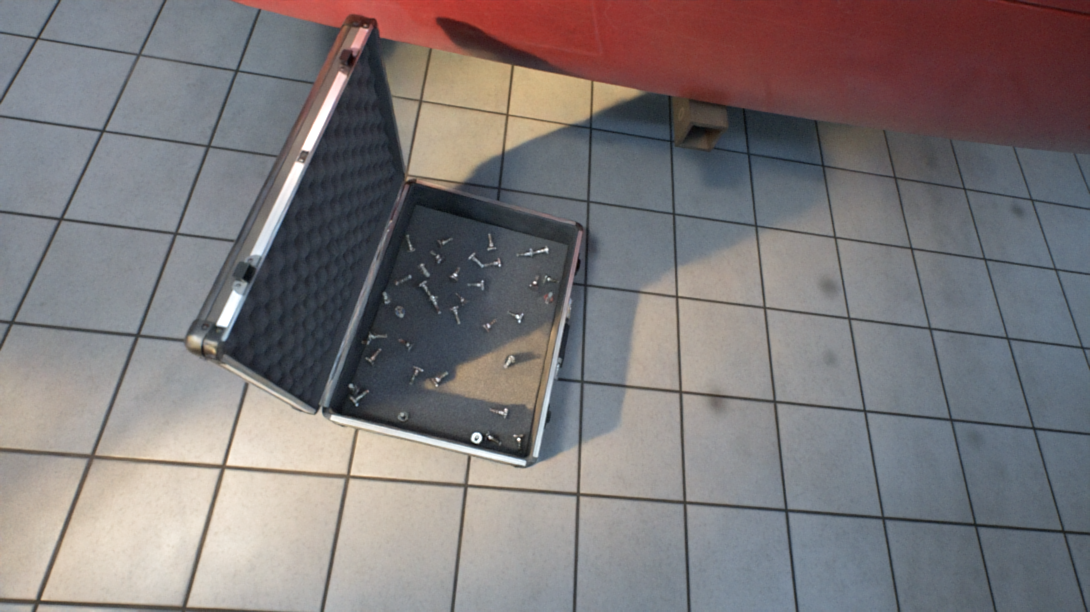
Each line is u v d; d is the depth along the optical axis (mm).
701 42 714
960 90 768
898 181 1274
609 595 842
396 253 985
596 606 833
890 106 816
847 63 729
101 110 1017
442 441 809
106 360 854
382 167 876
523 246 1037
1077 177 1379
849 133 1309
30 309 865
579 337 997
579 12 687
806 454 981
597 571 852
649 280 1066
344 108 665
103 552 760
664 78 801
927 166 1309
